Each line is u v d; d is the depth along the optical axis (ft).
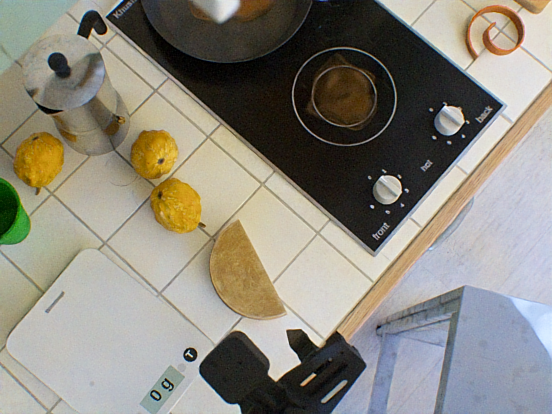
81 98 2.664
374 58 3.345
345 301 3.116
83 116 2.786
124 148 3.241
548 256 6.193
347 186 3.208
